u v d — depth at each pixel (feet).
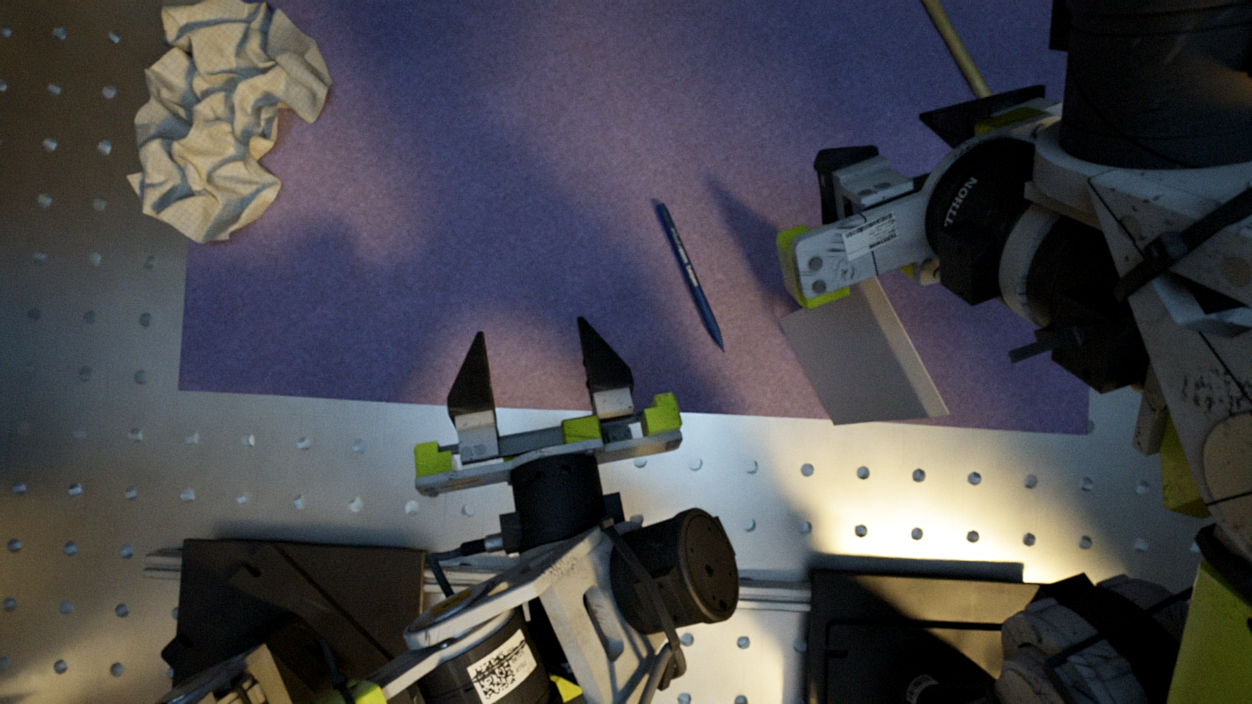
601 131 1.952
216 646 1.787
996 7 1.971
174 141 1.832
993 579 1.915
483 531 1.916
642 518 1.958
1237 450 0.467
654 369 1.925
